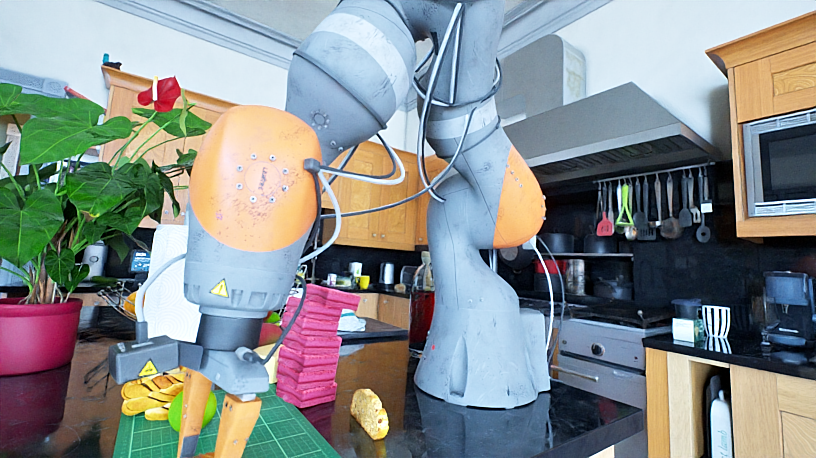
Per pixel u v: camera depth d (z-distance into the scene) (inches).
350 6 16.26
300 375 21.88
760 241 63.69
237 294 12.56
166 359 11.53
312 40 15.40
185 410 14.05
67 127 22.53
